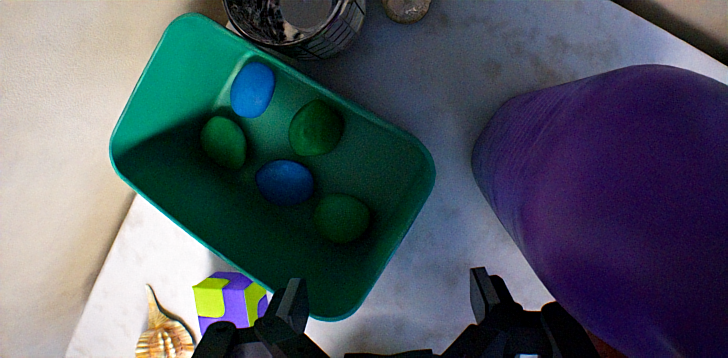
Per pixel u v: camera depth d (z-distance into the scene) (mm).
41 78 250
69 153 302
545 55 310
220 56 316
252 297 272
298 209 307
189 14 250
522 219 122
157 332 281
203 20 249
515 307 148
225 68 330
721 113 97
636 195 96
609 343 99
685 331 73
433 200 298
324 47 291
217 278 287
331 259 275
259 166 319
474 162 270
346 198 289
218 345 135
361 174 307
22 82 236
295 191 295
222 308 261
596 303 95
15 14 214
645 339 86
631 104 110
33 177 270
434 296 280
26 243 281
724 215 79
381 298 285
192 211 242
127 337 299
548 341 135
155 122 275
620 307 90
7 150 239
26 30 226
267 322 150
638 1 396
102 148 340
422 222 295
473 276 182
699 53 289
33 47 236
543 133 141
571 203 106
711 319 69
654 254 86
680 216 86
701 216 83
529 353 137
